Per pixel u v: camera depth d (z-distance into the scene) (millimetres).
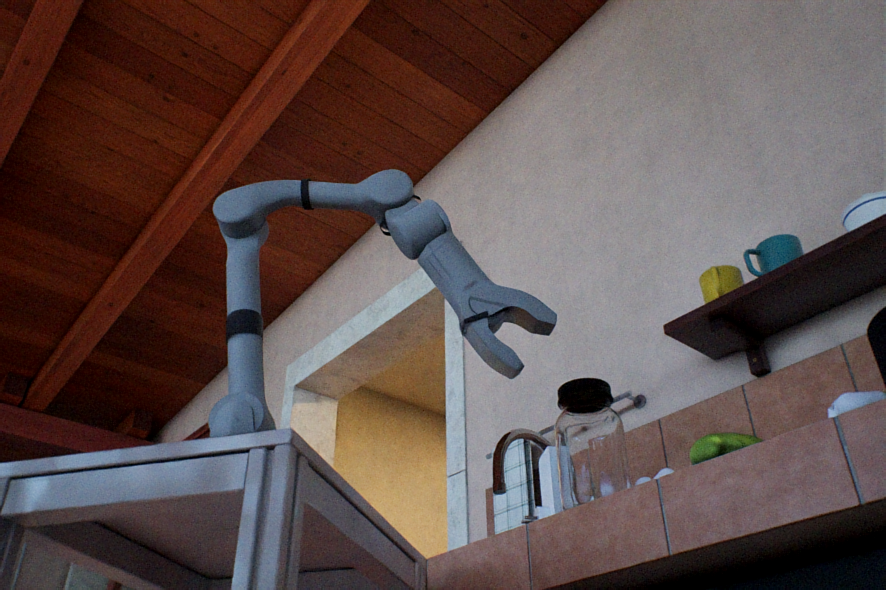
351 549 821
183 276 3273
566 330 1999
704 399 1600
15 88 2355
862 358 1364
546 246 2186
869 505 679
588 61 2343
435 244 1079
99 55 2418
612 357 1841
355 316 2925
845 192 1515
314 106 2620
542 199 2278
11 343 3575
